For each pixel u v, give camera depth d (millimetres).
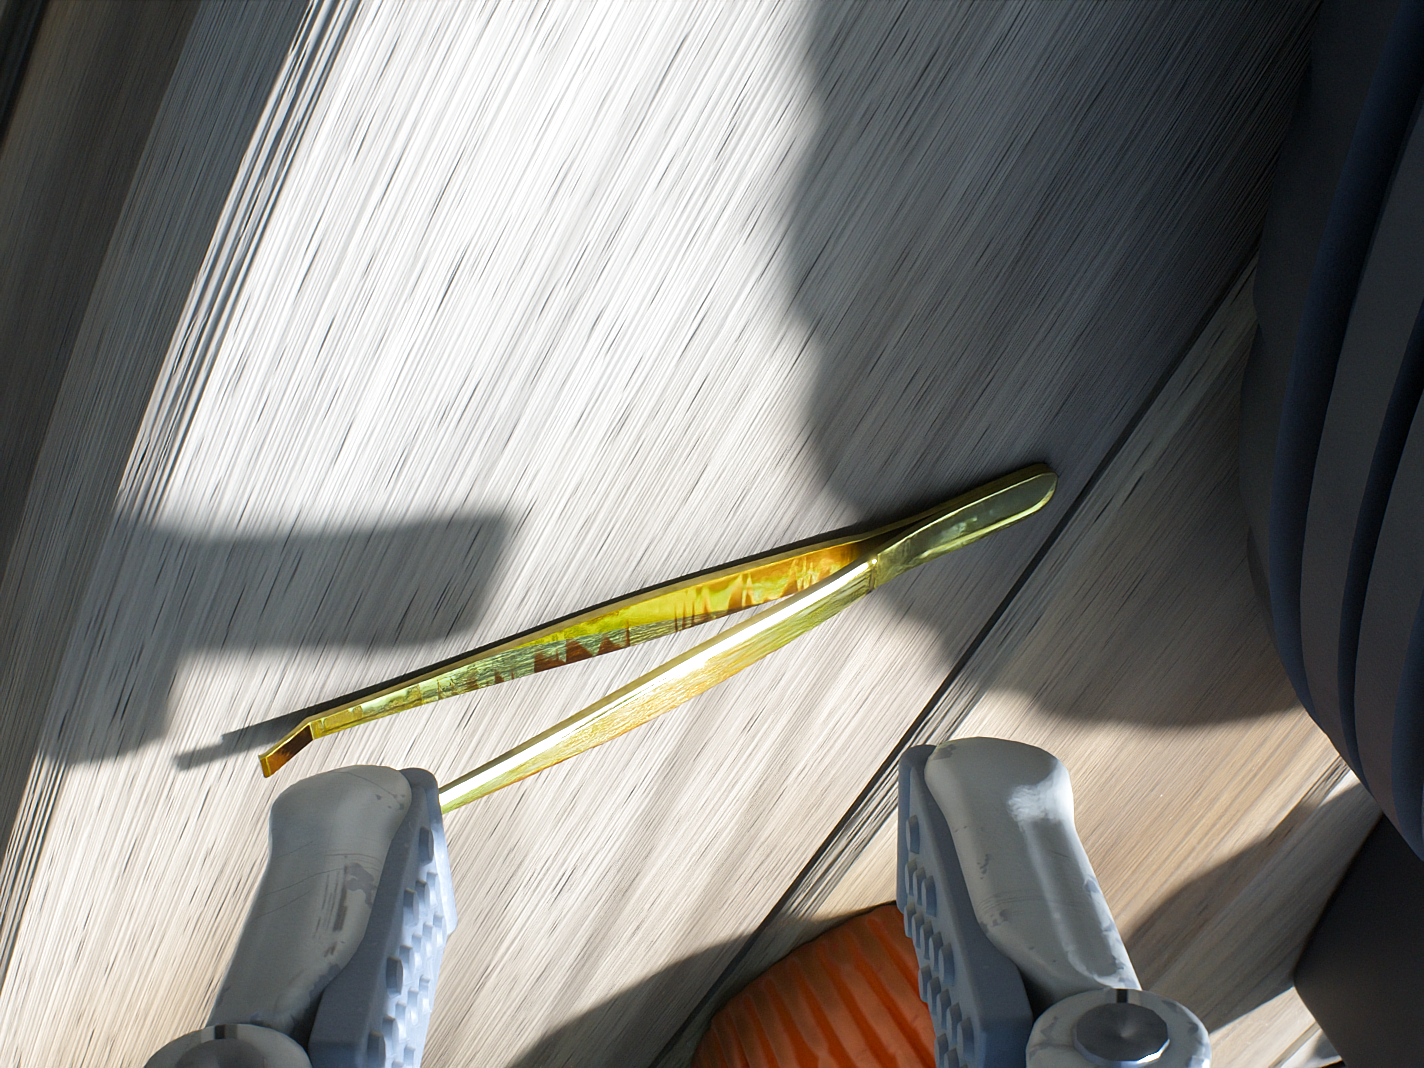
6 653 169
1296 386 149
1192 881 296
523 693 179
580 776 194
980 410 179
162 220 139
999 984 112
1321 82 134
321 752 172
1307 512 155
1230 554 222
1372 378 136
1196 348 193
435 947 134
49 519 159
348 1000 113
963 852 126
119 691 154
